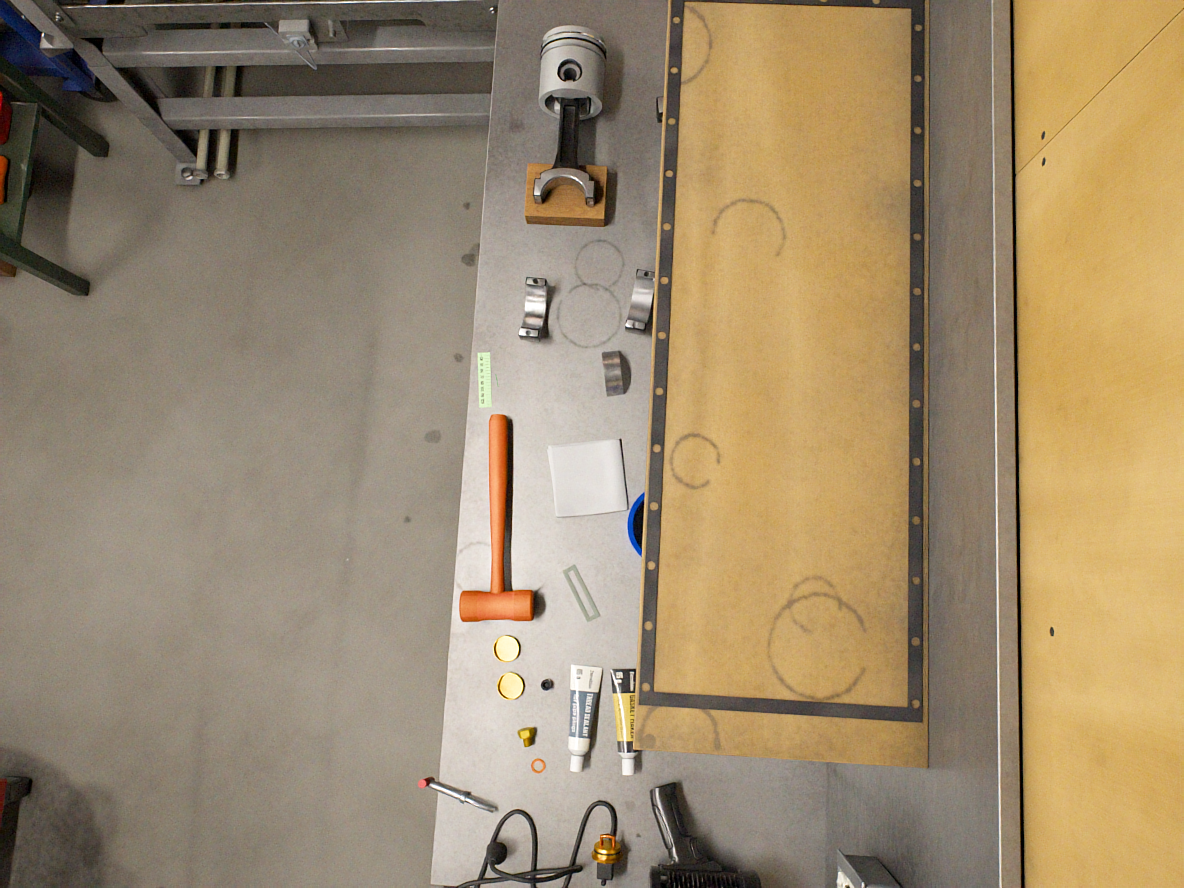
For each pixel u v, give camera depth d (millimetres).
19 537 2337
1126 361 621
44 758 2253
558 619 1379
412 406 2356
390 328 2389
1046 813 702
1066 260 715
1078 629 667
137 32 1816
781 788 1333
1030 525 754
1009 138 821
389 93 2487
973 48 881
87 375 2396
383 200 2442
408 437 2344
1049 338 737
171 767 2240
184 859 2207
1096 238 670
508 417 1428
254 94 2500
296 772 2229
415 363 2372
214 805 2224
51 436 2374
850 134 1005
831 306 977
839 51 1020
